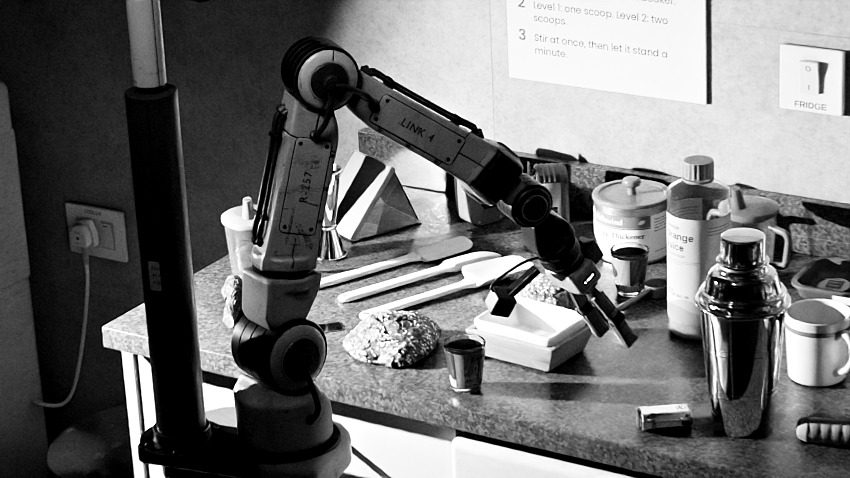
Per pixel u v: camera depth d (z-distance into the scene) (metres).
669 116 3.147
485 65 3.285
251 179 3.593
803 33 2.997
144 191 2.325
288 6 3.444
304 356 2.364
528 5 3.206
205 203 3.661
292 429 2.385
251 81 3.530
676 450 2.569
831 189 3.047
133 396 3.043
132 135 2.312
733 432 2.587
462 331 2.906
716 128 3.113
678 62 3.105
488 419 2.683
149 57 2.284
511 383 2.756
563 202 3.129
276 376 2.367
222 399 2.962
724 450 2.563
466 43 3.291
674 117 3.143
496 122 3.306
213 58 3.556
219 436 2.438
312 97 2.306
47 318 3.944
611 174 3.204
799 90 3.014
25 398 3.895
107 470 3.468
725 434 2.595
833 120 3.013
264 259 2.350
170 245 2.343
